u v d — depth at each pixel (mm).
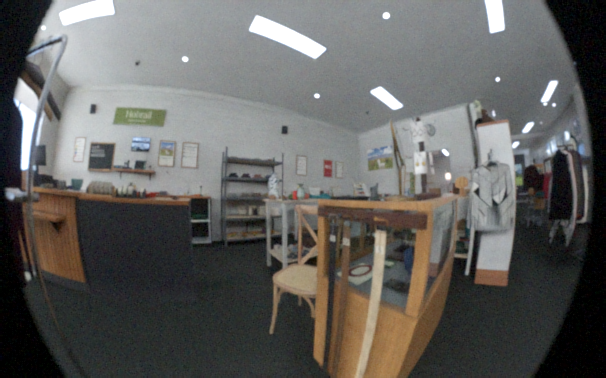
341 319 562
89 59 1053
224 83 3130
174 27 1504
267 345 890
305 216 4765
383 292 544
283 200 1983
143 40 1462
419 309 363
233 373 610
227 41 2047
